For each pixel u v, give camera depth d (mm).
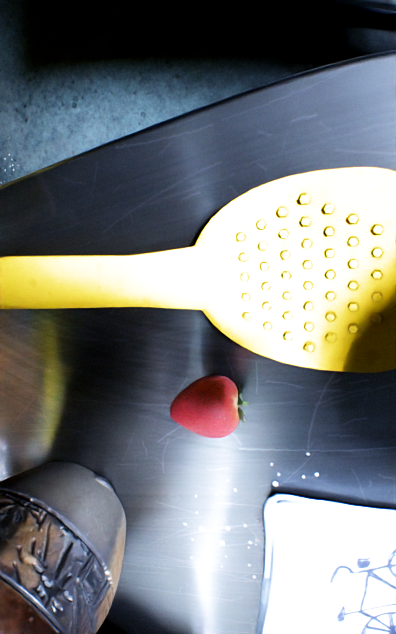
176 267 166
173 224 170
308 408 176
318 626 202
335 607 195
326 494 186
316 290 155
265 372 177
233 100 148
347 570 185
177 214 168
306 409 176
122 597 261
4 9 984
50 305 192
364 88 133
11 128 1089
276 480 193
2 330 219
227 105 149
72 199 181
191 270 164
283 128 146
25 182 186
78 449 228
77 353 207
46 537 175
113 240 181
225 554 218
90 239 184
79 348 206
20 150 1101
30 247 196
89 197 178
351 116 137
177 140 159
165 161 163
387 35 753
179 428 201
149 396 201
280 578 195
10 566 157
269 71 854
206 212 164
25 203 189
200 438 199
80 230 185
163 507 221
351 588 188
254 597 223
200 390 168
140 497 224
